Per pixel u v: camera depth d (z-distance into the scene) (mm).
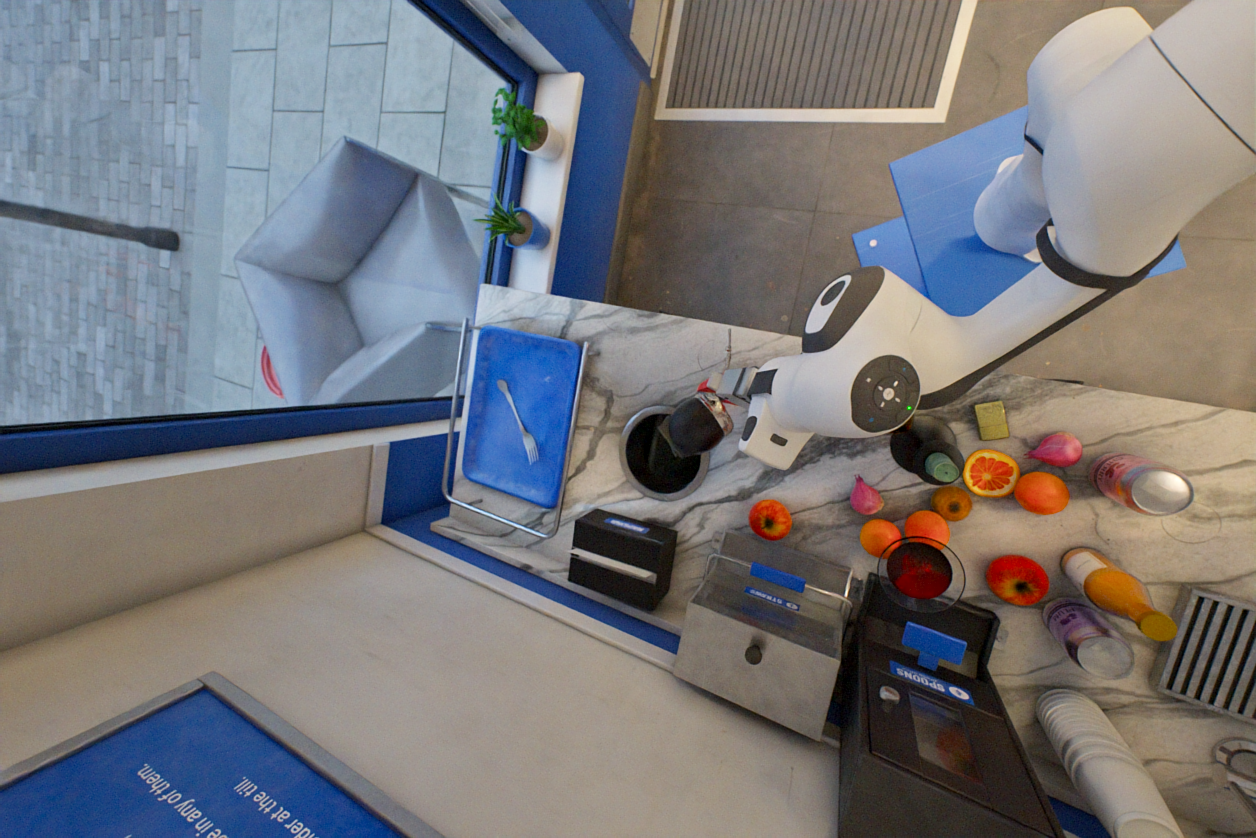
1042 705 783
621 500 1073
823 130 1689
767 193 1773
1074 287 425
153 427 847
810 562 919
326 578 953
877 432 476
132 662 691
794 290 1756
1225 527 702
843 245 1685
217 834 503
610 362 1065
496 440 1179
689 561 1019
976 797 536
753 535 964
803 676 736
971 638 817
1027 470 785
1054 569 779
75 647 701
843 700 805
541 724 708
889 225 1616
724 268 1850
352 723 655
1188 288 1358
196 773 556
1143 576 739
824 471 906
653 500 1043
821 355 519
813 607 858
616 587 983
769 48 1737
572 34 1435
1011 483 790
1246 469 691
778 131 1746
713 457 987
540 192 1512
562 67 1431
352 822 533
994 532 807
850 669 812
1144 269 401
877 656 764
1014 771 584
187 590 851
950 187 949
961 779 556
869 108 1627
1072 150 360
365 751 619
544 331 1126
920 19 1559
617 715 749
